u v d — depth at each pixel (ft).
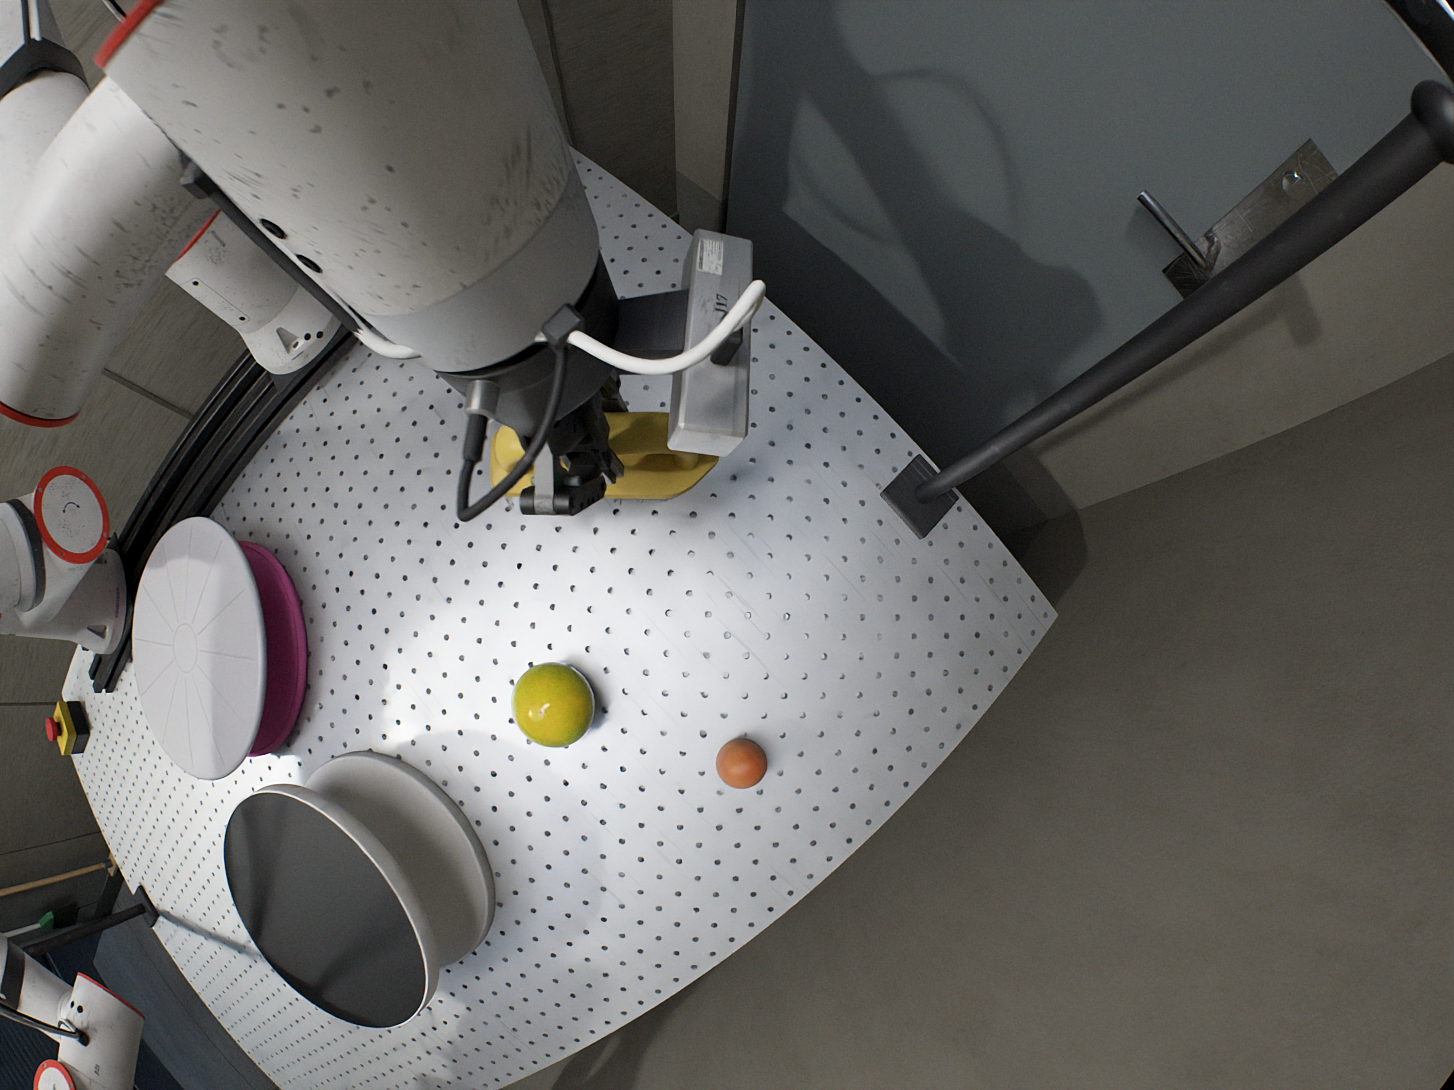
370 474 1.533
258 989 1.114
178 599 1.140
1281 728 0.714
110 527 1.691
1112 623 1.799
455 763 1.396
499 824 1.372
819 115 2.301
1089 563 2.350
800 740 1.457
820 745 1.457
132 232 0.214
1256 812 0.639
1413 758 0.271
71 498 0.808
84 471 1.345
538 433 0.470
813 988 1.404
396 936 0.881
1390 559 0.550
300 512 1.499
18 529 0.542
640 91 2.702
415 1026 1.187
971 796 1.753
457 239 0.307
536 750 1.419
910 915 1.426
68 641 1.581
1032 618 1.545
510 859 1.353
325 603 1.469
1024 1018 0.744
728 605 1.514
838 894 1.855
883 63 1.735
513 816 1.379
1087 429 2.480
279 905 0.858
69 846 1.805
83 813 2.030
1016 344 2.540
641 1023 1.805
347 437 1.551
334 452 1.540
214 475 1.381
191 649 1.118
